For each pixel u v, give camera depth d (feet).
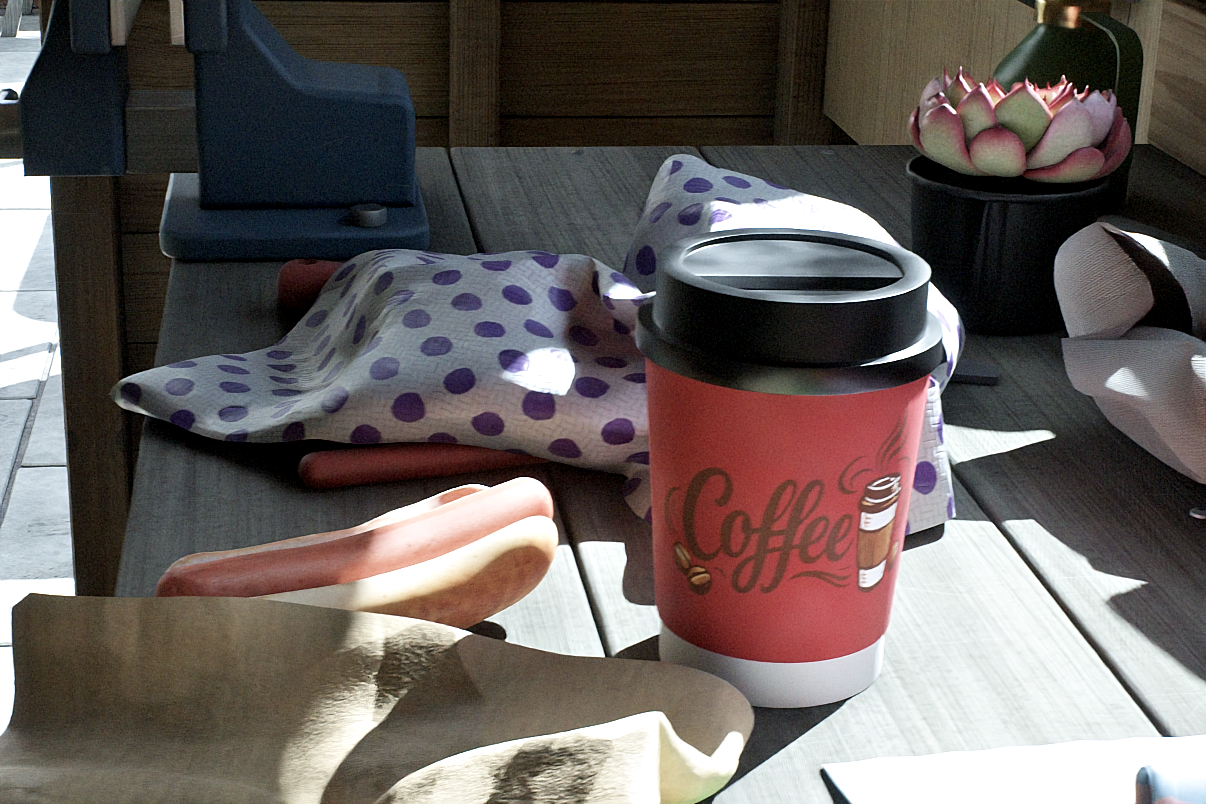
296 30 7.021
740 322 1.886
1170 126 4.247
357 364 2.536
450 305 2.586
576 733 1.667
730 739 1.840
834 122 7.223
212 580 1.976
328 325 2.895
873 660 2.061
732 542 1.959
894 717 2.009
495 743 1.822
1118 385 2.516
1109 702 2.049
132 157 3.503
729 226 2.631
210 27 3.290
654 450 2.011
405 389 2.485
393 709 1.906
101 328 7.030
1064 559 2.367
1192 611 2.248
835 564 1.964
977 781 1.884
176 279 3.282
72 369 7.063
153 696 1.933
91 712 1.936
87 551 7.285
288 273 3.074
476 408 2.471
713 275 1.961
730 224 2.637
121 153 3.458
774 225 2.736
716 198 2.751
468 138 6.985
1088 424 2.780
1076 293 2.689
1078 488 2.568
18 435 10.894
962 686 2.073
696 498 1.965
